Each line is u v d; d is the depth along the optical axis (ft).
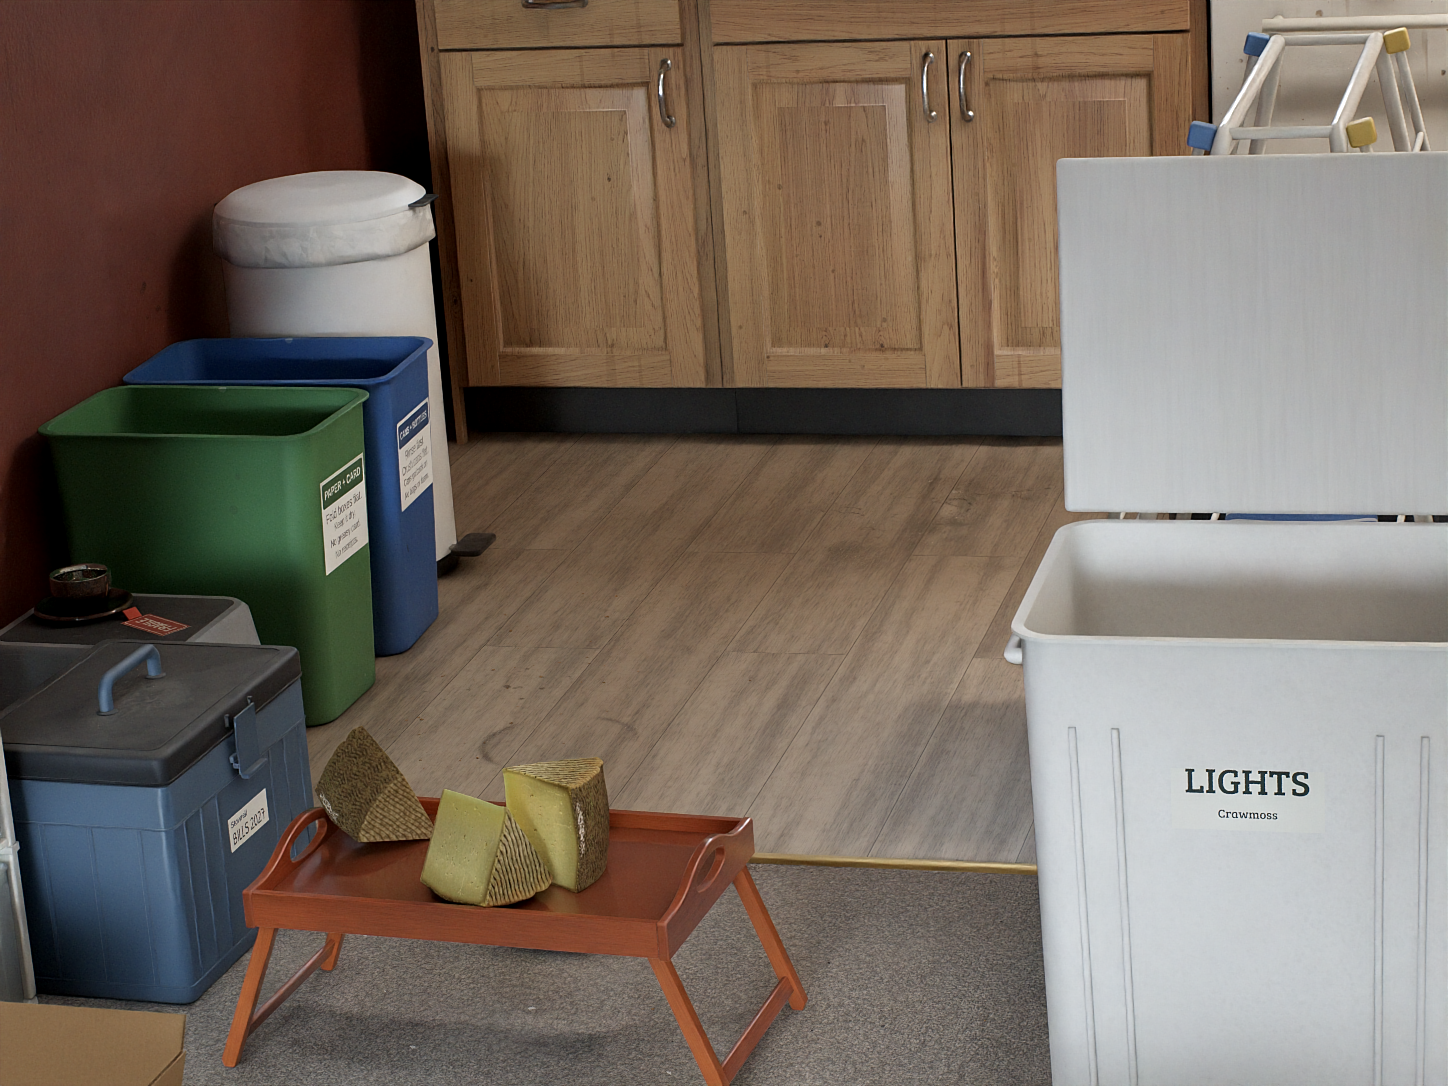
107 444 14.753
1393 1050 10.260
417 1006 12.112
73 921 12.278
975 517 17.325
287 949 12.671
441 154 18.807
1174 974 10.353
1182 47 17.508
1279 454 10.951
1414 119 12.423
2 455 14.784
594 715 14.881
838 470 18.315
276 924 11.449
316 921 11.393
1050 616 10.682
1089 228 10.921
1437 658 9.805
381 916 11.302
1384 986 10.196
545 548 17.305
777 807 13.703
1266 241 10.790
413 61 19.741
